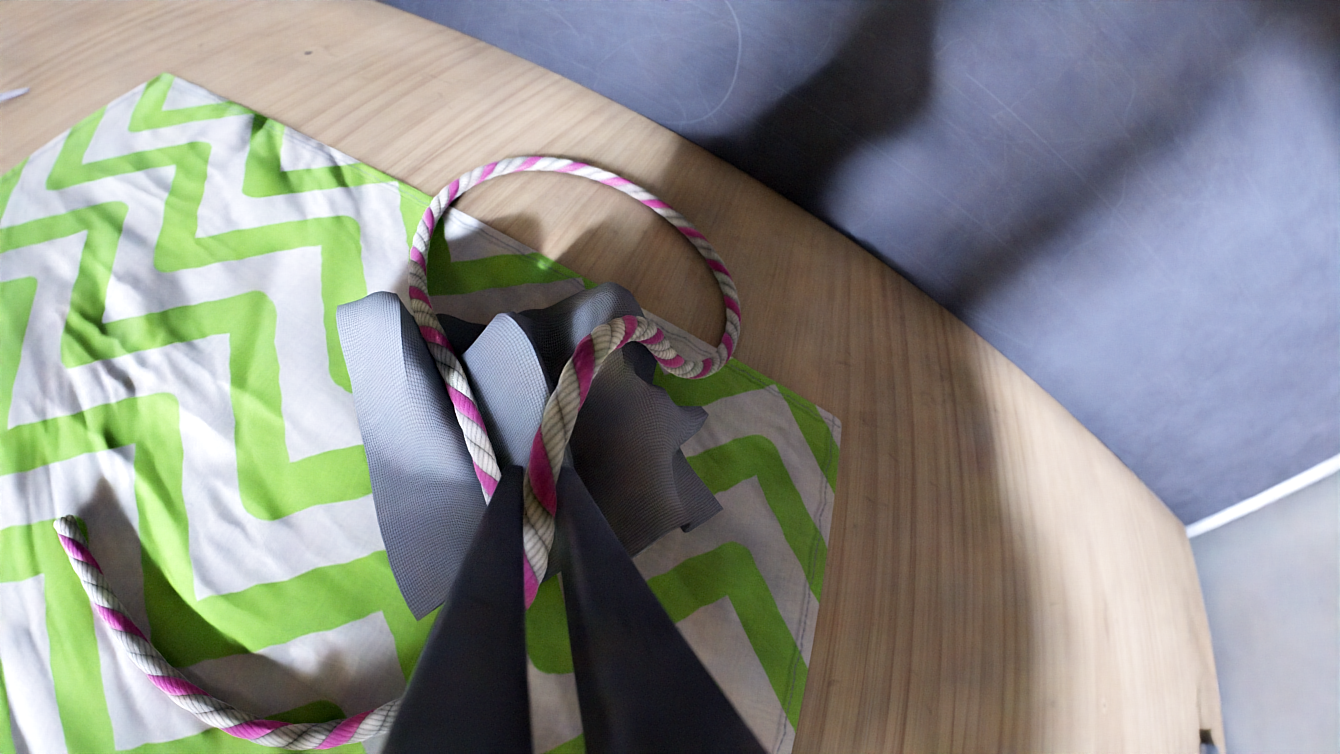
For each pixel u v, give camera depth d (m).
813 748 0.148
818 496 0.205
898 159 0.284
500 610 0.057
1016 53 0.208
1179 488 0.393
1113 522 0.328
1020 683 0.199
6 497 0.076
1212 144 0.184
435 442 0.136
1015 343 0.354
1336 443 0.258
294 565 0.116
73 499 0.089
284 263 0.158
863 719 0.160
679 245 0.254
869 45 0.238
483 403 0.148
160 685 0.078
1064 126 0.225
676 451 0.183
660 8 0.256
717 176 0.309
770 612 0.169
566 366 0.107
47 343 0.100
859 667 0.172
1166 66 0.170
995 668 0.197
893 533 0.214
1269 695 0.263
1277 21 0.116
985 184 0.274
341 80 0.222
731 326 0.228
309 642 0.108
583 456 0.168
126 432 0.106
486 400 0.147
